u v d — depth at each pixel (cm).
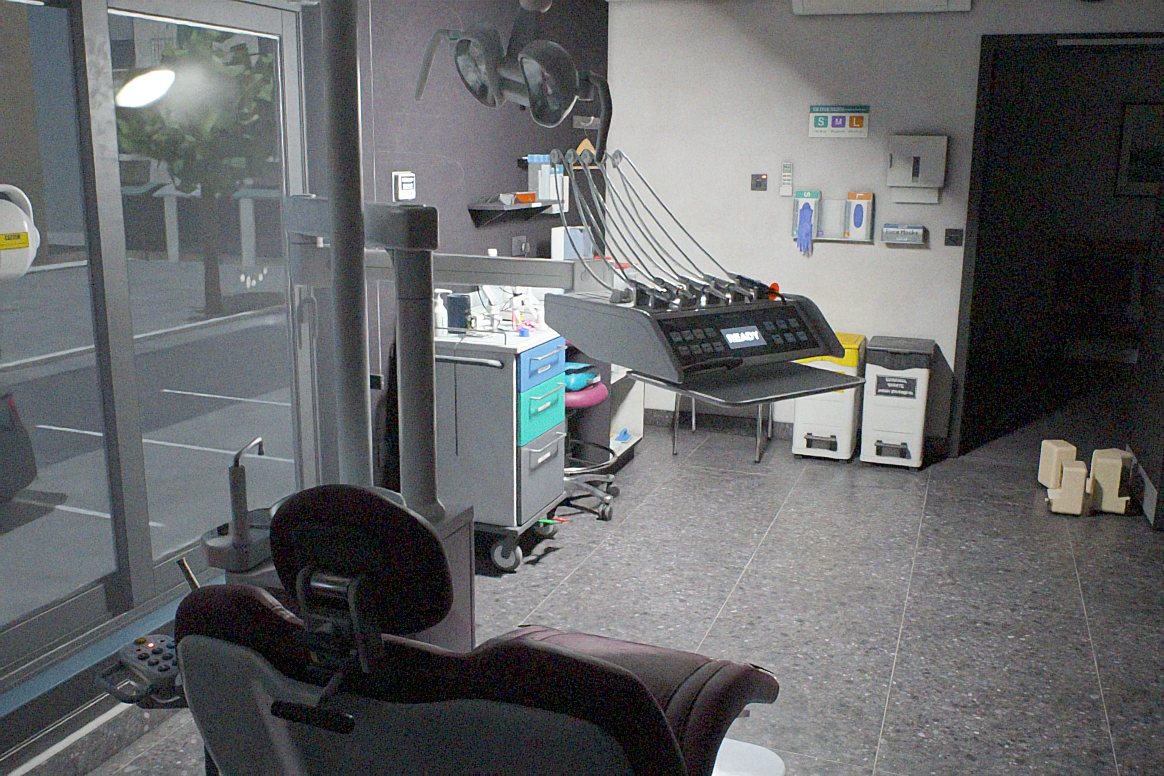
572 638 205.8
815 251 549.2
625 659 192.6
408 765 107.1
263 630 114.9
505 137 457.2
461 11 409.7
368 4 348.9
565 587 376.9
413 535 102.1
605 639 210.0
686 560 403.1
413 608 105.6
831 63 527.3
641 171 574.6
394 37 365.9
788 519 449.3
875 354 512.3
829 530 436.6
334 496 103.6
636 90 566.5
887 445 513.5
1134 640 338.0
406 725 104.5
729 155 555.4
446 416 382.4
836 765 267.8
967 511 461.2
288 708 102.7
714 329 221.3
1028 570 395.5
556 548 414.0
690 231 571.4
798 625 348.1
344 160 185.0
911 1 495.7
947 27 504.5
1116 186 727.6
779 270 558.1
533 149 486.4
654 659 194.8
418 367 193.7
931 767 267.0
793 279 556.4
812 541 424.0
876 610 360.0
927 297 533.4
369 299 366.1
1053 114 734.6
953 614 357.1
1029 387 711.0
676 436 541.3
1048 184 745.0
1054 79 729.9
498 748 106.0
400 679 108.6
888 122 523.2
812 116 535.2
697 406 590.3
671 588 377.0
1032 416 631.4
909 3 497.1
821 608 361.3
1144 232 728.6
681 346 213.7
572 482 456.0
